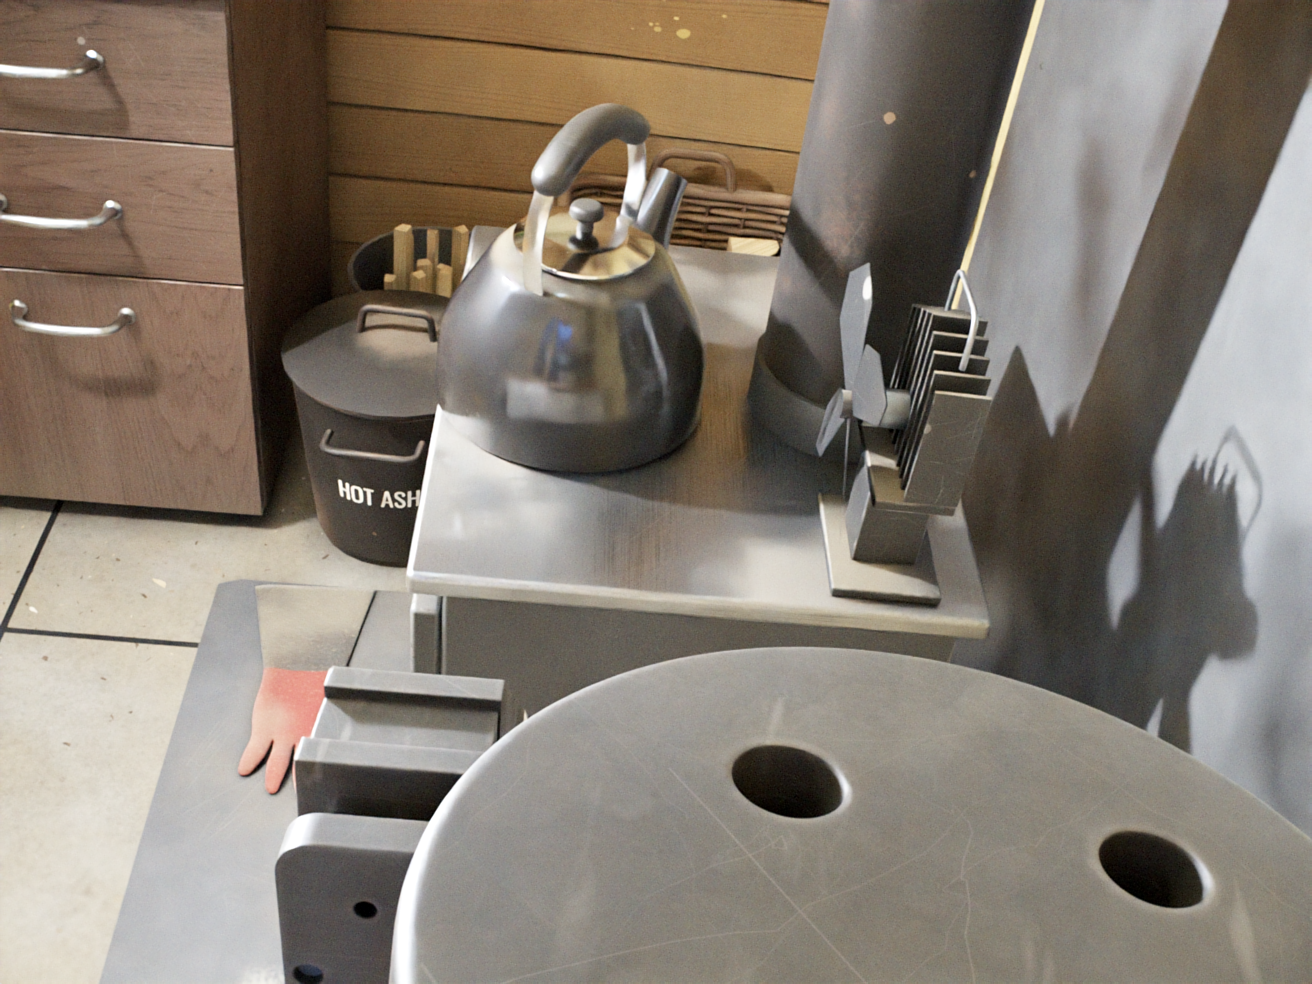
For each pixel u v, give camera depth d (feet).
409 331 5.596
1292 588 2.634
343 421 5.377
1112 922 0.261
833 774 0.287
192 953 4.503
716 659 0.313
